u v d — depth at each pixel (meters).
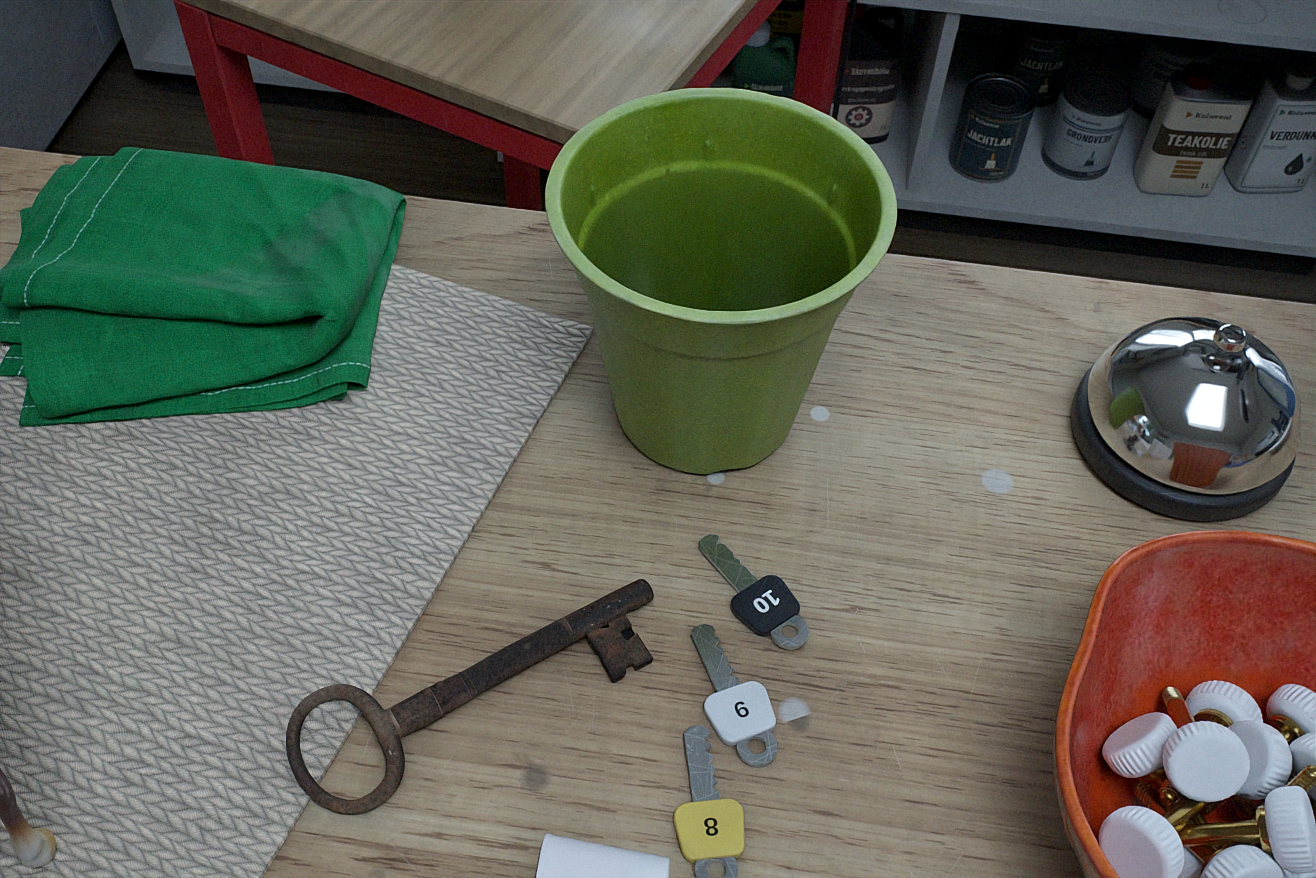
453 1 0.903
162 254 0.547
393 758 0.424
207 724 0.435
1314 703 0.413
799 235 0.497
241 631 0.457
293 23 0.882
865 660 0.460
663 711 0.446
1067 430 0.527
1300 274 1.915
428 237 0.587
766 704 0.444
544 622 0.466
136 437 0.509
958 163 1.893
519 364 0.537
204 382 0.512
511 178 1.477
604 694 0.449
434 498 0.494
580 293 0.568
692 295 0.533
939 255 1.922
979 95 1.831
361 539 0.482
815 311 0.424
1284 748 0.395
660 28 0.889
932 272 0.581
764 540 0.490
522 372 0.534
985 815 0.426
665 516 0.496
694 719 0.444
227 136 1.008
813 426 0.525
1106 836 0.378
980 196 1.872
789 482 0.507
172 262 0.543
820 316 0.430
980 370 0.546
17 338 0.532
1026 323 0.563
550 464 0.510
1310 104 1.768
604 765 0.433
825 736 0.441
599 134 0.465
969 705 0.450
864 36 1.797
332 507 0.491
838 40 1.163
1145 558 0.413
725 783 0.430
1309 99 1.762
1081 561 0.488
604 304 0.435
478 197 1.975
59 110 1.974
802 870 0.413
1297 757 0.395
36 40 1.891
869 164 0.454
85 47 2.023
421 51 0.866
